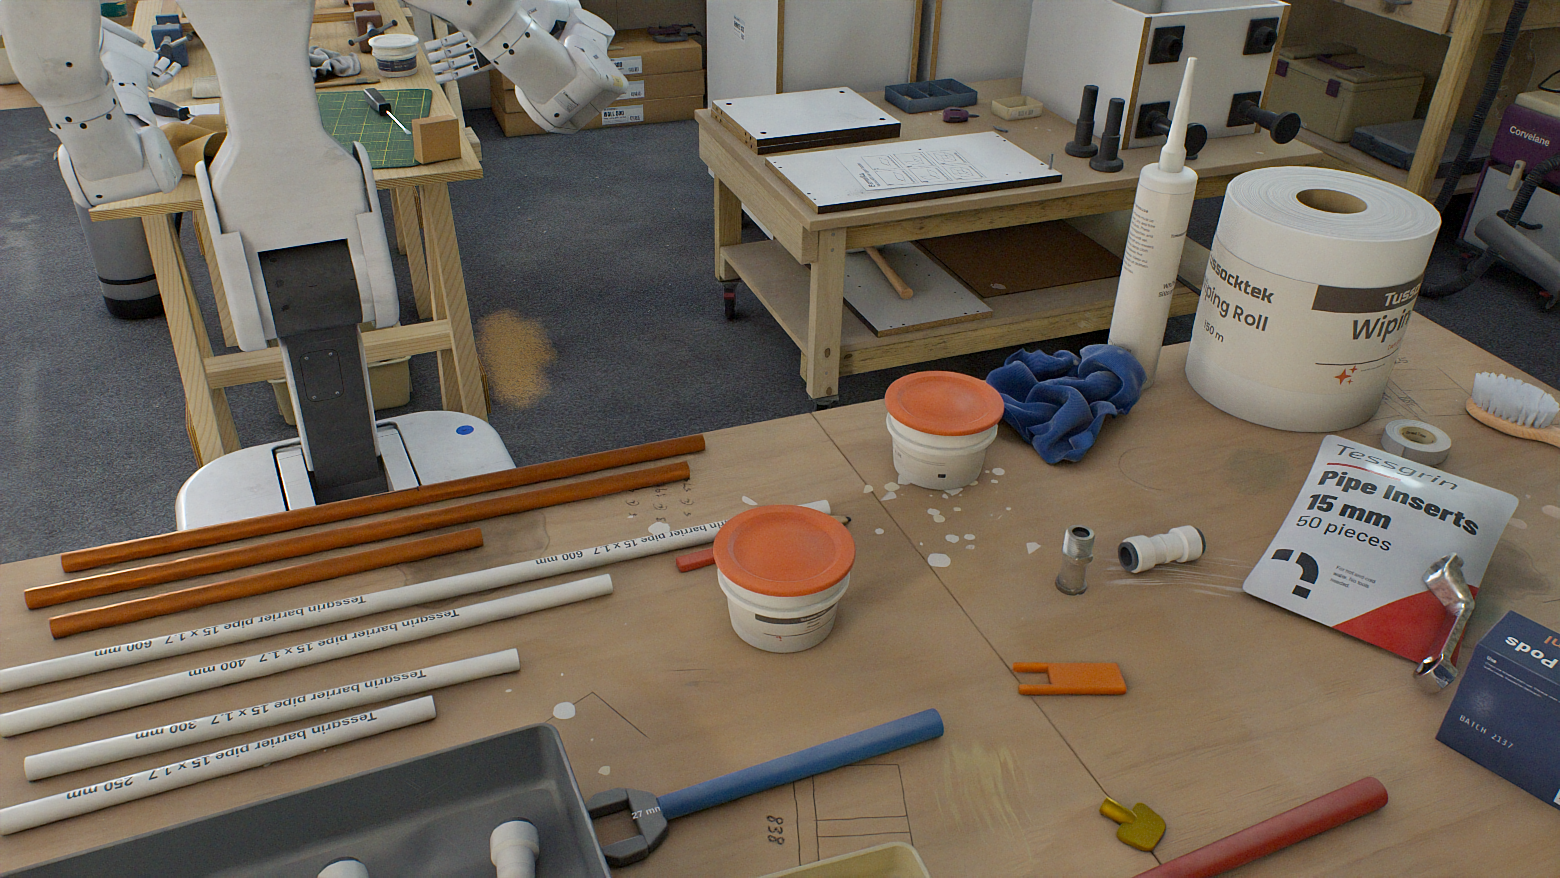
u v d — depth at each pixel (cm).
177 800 73.0
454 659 83.7
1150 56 268.7
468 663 81.3
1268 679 83.5
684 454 105.9
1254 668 84.4
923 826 72.4
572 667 83.3
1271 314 106.4
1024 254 312.2
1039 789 74.9
